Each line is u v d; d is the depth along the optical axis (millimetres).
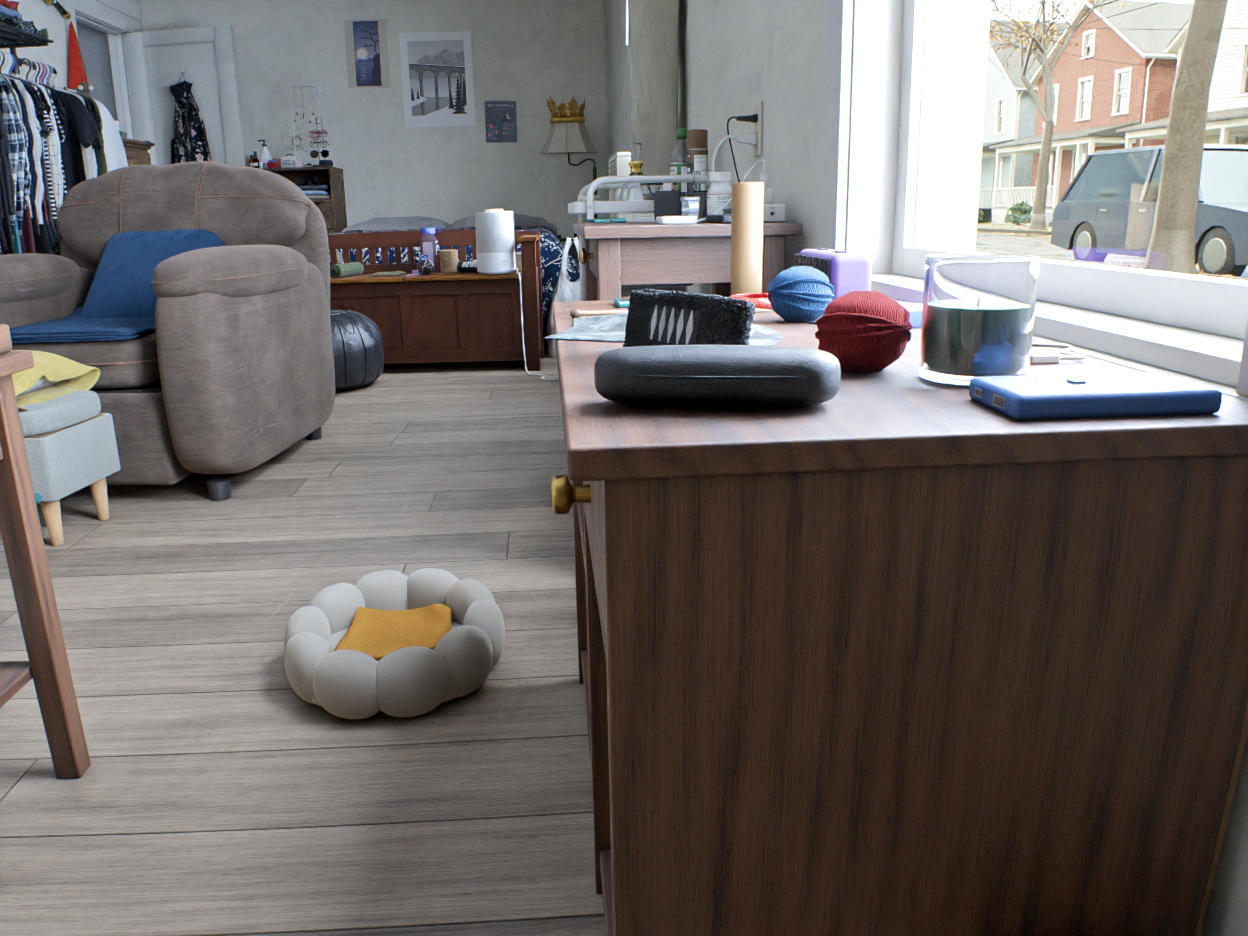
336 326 3836
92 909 981
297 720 1369
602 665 930
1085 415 552
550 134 6077
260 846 1089
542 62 6462
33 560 1136
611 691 559
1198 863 636
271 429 2576
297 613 1485
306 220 2947
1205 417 553
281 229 2874
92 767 1248
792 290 1011
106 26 5737
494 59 6431
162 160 6171
